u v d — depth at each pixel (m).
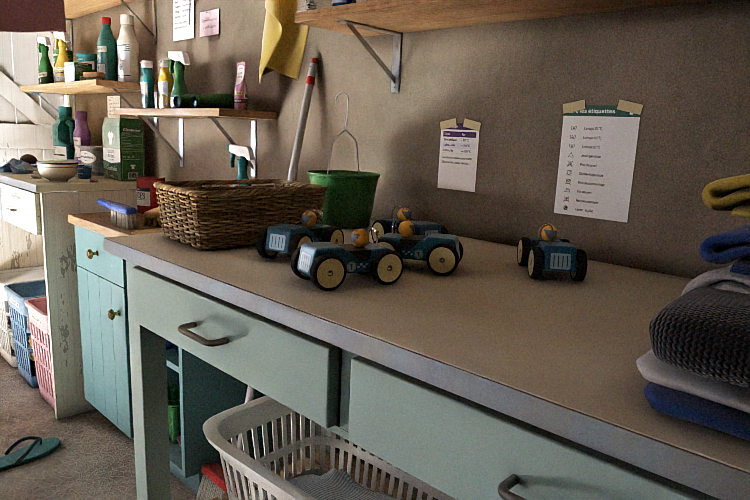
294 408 0.799
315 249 0.821
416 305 0.774
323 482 1.302
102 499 1.733
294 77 1.677
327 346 0.742
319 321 0.704
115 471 1.879
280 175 1.783
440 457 0.627
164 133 2.254
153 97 2.088
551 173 1.178
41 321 2.182
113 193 2.198
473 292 0.853
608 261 1.117
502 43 1.220
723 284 0.760
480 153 1.287
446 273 0.942
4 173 2.369
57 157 2.724
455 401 0.606
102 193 2.168
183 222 1.067
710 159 0.976
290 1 1.639
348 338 0.672
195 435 1.726
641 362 0.501
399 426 0.664
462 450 0.605
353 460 1.590
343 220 1.350
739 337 0.427
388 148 1.471
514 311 0.767
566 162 1.152
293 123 1.714
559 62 1.139
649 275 1.022
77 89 2.382
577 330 0.700
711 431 0.460
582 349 0.636
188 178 2.164
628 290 0.907
